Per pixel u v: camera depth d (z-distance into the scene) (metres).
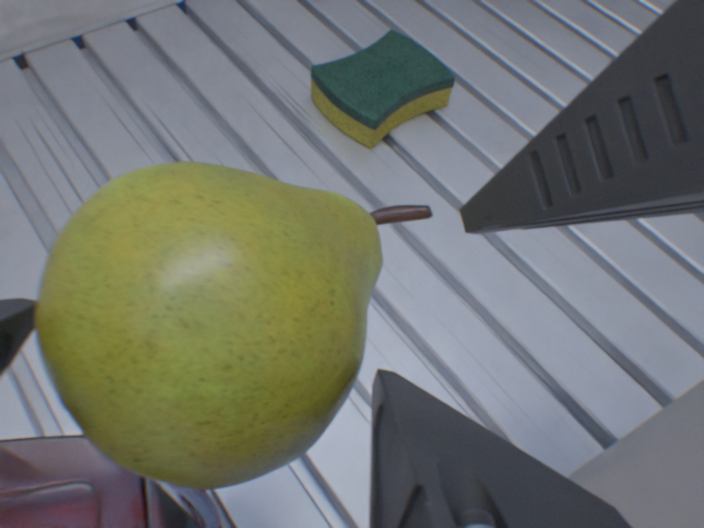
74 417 0.110
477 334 0.343
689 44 0.080
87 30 0.472
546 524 0.080
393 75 0.428
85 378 0.101
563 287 0.366
